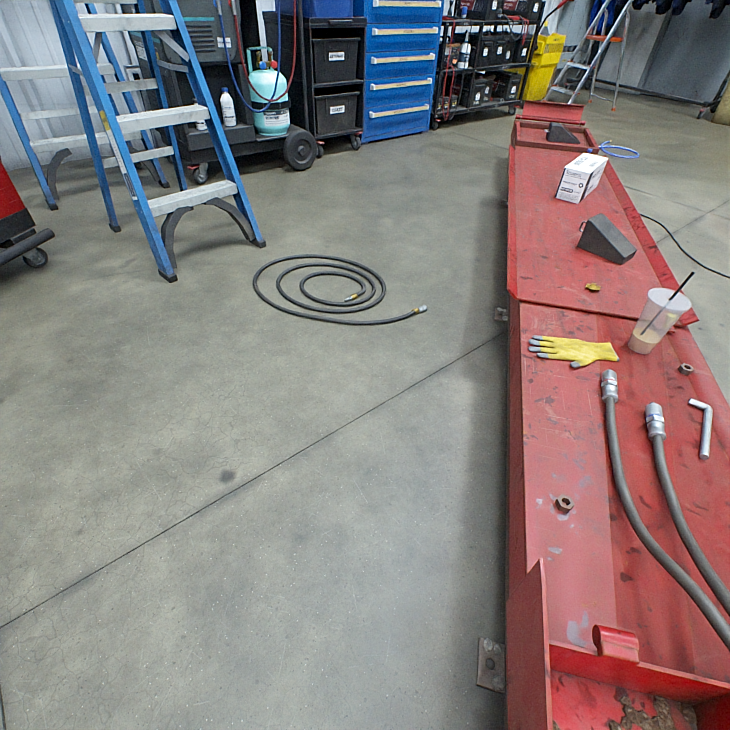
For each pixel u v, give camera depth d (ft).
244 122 8.278
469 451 3.851
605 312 4.019
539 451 2.834
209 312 5.289
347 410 4.166
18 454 3.657
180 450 3.747
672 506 2.461
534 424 3.009
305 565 3.051
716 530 2.459
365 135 10.788
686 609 2.136
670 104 16.522
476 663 2.647
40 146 6.984
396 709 2.465
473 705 2.492
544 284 4.356
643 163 10.617
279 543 3.163
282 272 5.963
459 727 2.415
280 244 6.703
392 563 3.084
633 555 2.332
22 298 5.368
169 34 6.715
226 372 4.502
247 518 3.300
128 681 2.517
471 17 11.415
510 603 2.033
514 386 3.582
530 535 2.396
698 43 15.884
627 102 16.510
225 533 3.205
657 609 2.131
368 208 7.891
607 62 18.269
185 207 5.696
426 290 5.850
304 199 8.102
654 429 2.901
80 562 3.011
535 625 1.660
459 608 2.877
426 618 2.824
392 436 3.947
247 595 2.890
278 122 8.592
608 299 4.186
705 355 5.007
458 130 12.384
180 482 3.512
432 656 2.666
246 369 4.548
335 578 2.992
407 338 5.044
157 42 6.889
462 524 3.327
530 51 12.916
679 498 2.607
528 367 3.460
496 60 12.259
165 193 8.076
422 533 3.260
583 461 2.787
